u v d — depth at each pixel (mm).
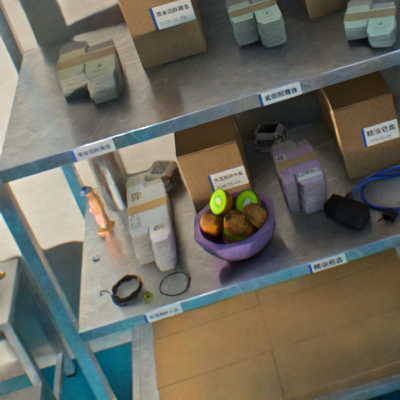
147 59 1668
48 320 2218
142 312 1686
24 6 1908
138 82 1639
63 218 2194
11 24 1877
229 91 1517
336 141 1914
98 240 1928
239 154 1805
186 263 1781
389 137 1845
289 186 1798
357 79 1874
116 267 1828
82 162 2124
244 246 1673
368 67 1496
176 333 2150
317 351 1983
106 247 1898
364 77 1874
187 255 1803
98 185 1974
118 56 1688
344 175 1904
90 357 1719
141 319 1690
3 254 2219
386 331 1983
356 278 2157
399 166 1869
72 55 1698
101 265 1847
